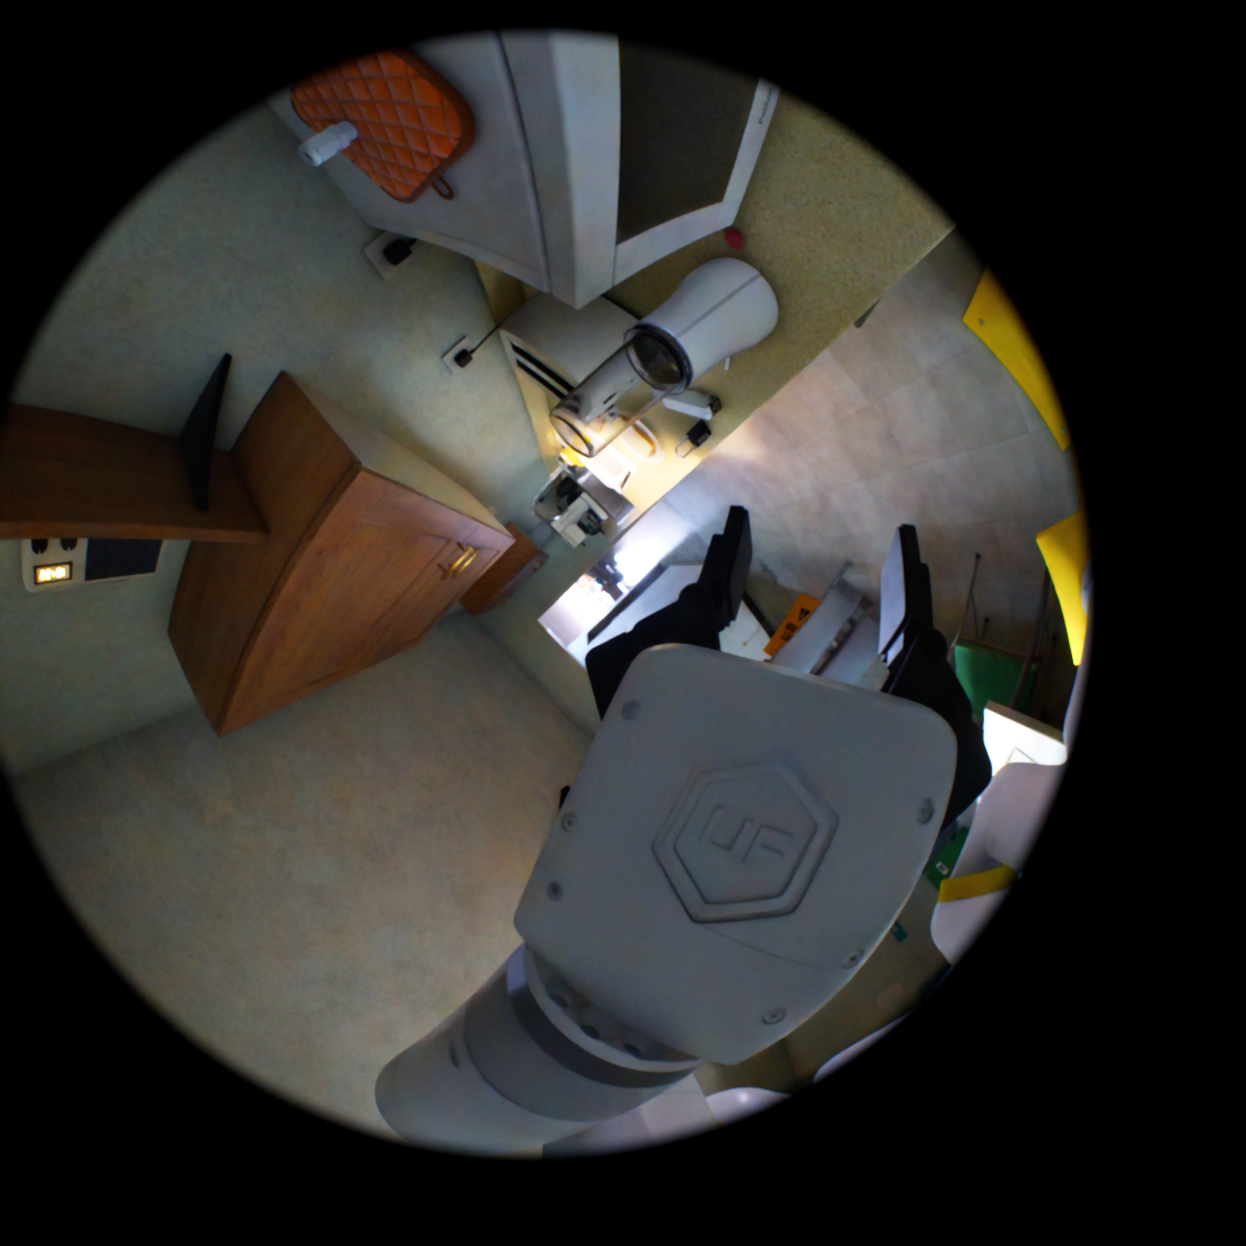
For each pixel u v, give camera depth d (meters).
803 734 0.051
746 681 0.066
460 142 0.055
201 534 0.264
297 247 0.201
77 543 0.116
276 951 0.339
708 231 0.150
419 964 0.601
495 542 1.147
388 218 0.170
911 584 0.052
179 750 0.563
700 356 0.244
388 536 0.543
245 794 0.684
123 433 0.164
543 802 2.008
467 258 0.419
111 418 0.139
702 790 0.058
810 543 1.643
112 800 0.238
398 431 0.753
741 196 0.104
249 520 0.353
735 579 0.103
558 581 3.619
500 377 0.871
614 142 0.050
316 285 0.282
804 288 0.161
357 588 0.585
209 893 0.329
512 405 1.064
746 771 0.054
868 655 1.148
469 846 1.273
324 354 0.409
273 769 0.849
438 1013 0.441
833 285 0.128
